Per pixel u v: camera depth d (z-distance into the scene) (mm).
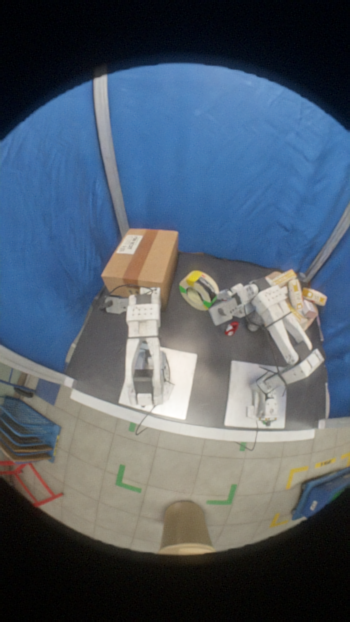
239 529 521
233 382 441
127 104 253
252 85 148
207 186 482
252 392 423
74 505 590
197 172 439
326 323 510
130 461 904
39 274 325
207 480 835
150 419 402
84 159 338
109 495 723
